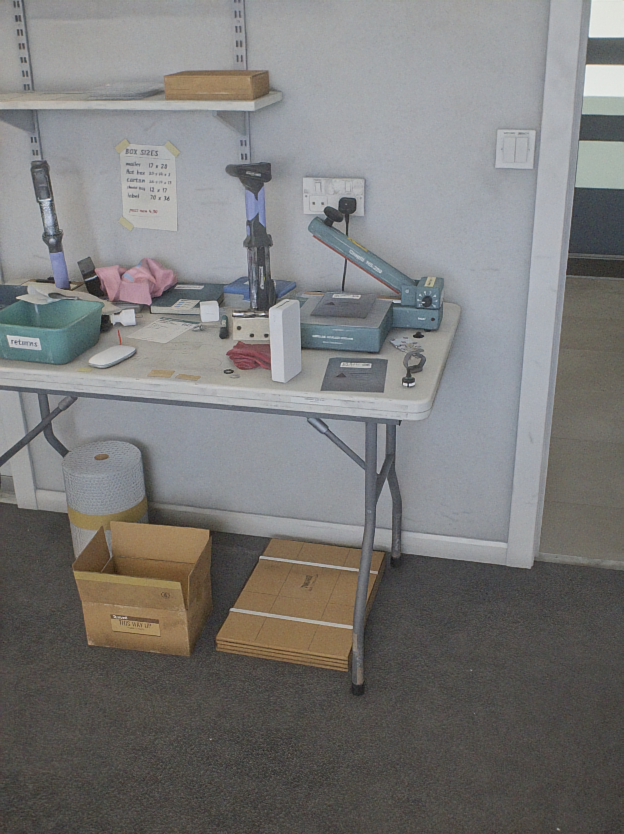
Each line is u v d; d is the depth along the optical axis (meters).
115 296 2.216
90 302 2.024
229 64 2.182
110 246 2.448
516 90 2.057
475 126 2.109
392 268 2.059
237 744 1.952
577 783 1.838
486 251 2.219
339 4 2.071
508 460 2.427
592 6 4.900
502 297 2.255
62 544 2.672
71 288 2.400
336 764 1.897
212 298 2.244
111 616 2.206
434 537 2.564
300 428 2.535
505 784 1.840
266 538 2.686
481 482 2.471
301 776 1.869
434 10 2.029
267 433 2.566
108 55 2.241
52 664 2.193
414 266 2.276
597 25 4.932
